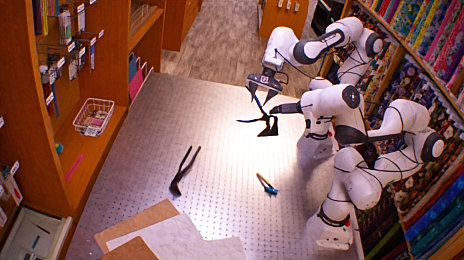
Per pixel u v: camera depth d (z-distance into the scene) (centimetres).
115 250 98.8
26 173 107.0
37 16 100.2
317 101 88.8
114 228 106.0
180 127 157.4
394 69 181.4
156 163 135.5
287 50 117.2
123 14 150.2
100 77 176.5
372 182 93.2
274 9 444.7
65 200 115.0
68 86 166.1
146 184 125.8
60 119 163.2
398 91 174.3
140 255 99.8
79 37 152.3
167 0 343.4
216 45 420.0
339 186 105.8
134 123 152.9
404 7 168.9
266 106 185.1
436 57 132.2
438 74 127.3
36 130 90.5
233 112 174.5
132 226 108.6
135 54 259.7
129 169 129.7
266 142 159.8
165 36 374.4
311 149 154.7
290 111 98.0
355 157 101.6
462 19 110.6
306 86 376.4
